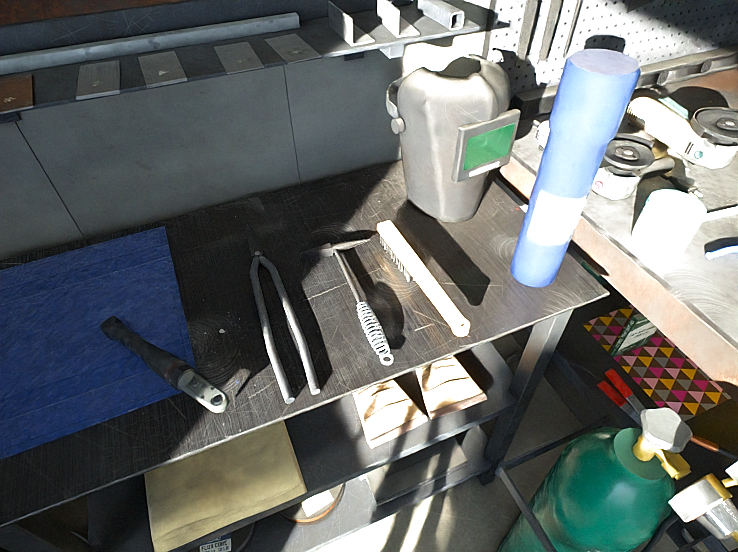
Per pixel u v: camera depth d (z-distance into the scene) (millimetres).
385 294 815
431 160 844
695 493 564
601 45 1117
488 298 807
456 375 1116
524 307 792
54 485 598
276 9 749
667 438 644
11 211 857
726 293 743
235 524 917
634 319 1197
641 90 1219
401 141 881
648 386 1248
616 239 833
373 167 1084
